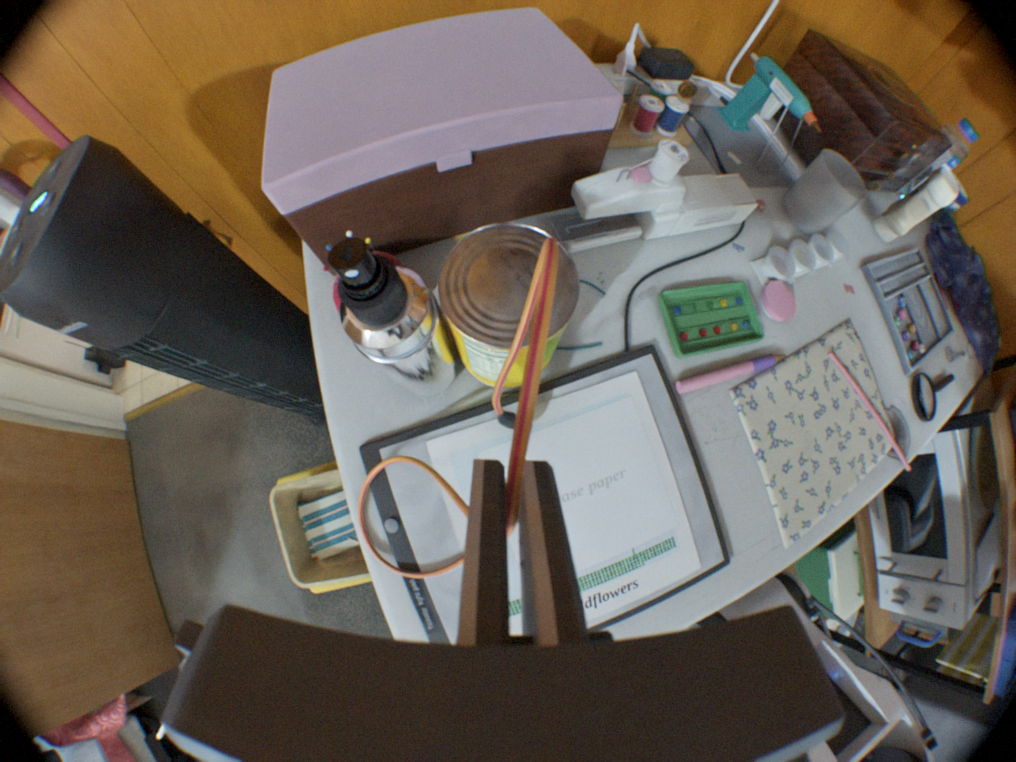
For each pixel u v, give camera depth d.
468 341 0.192
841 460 0.273
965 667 0.225
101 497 0.741
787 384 0.288
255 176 0.371
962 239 0.379
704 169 0.342
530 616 0.065
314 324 0.293
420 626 0.242
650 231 0.299
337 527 0.689
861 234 0.340
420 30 0.219
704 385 0.279
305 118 0.193
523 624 0.077
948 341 0.313
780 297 0.294
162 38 0.150
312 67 0.209
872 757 0.146
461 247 0.196
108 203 0.152
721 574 0.253
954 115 0.271
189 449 0.967
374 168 0.204
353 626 0.875
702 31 0.316
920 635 0.549
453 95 0.196
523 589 0.082
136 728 0.511
